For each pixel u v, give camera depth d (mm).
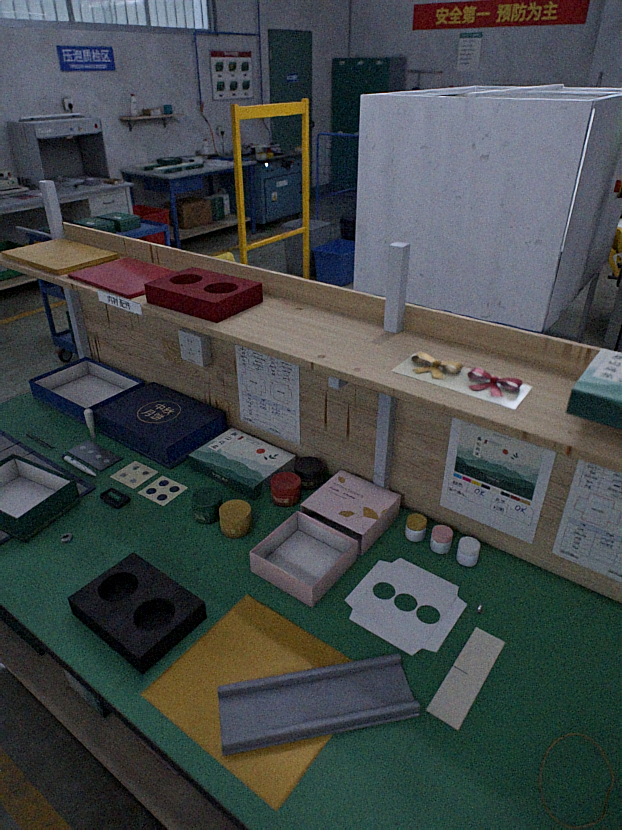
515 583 1184
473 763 880
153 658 1019
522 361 1048
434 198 2566
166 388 1750
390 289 1124
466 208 2503
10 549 1272
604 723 932
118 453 1585
